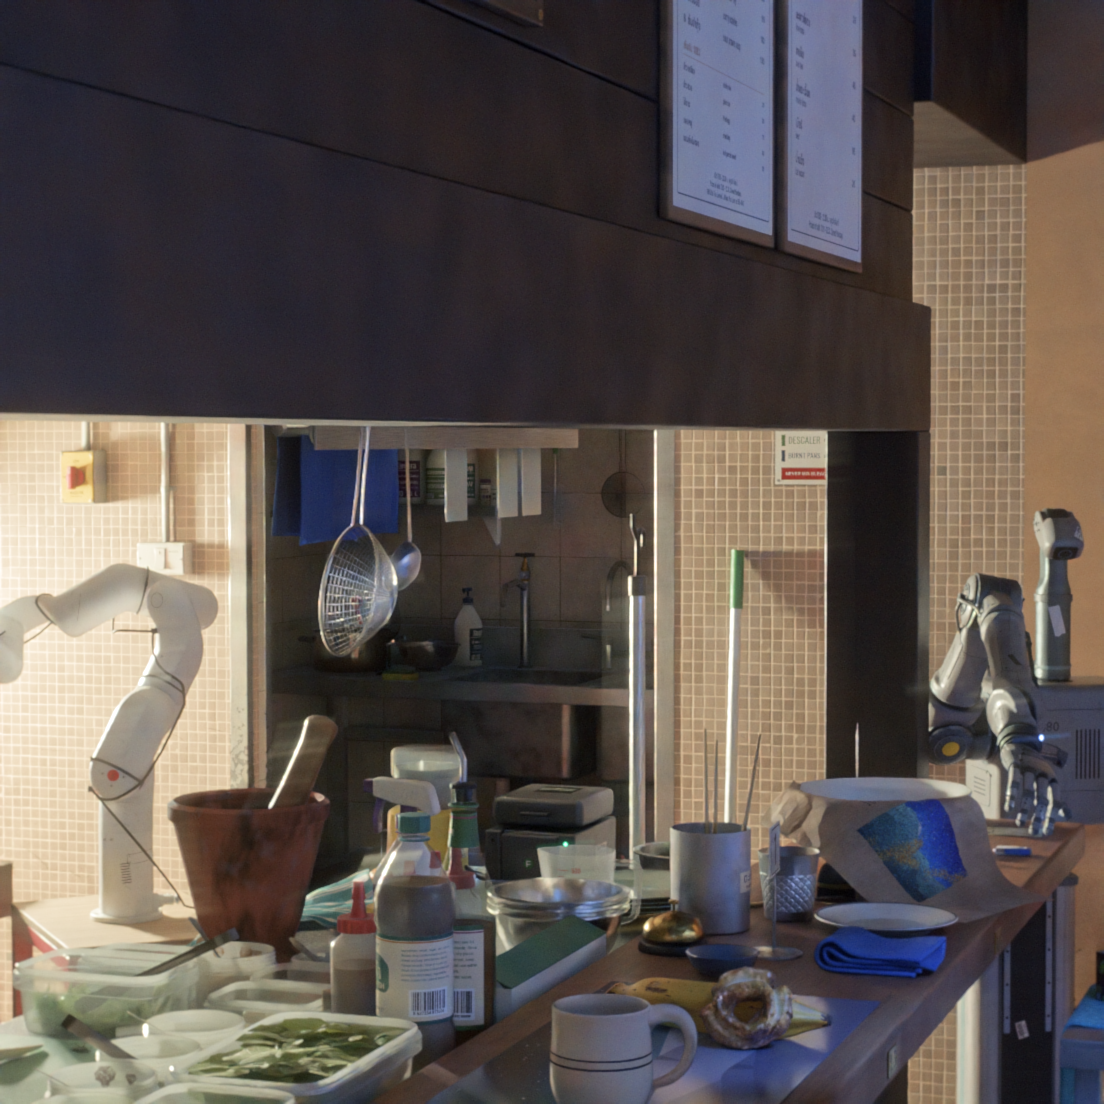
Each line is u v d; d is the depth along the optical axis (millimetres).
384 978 2486
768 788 5055
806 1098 2263
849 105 3453
